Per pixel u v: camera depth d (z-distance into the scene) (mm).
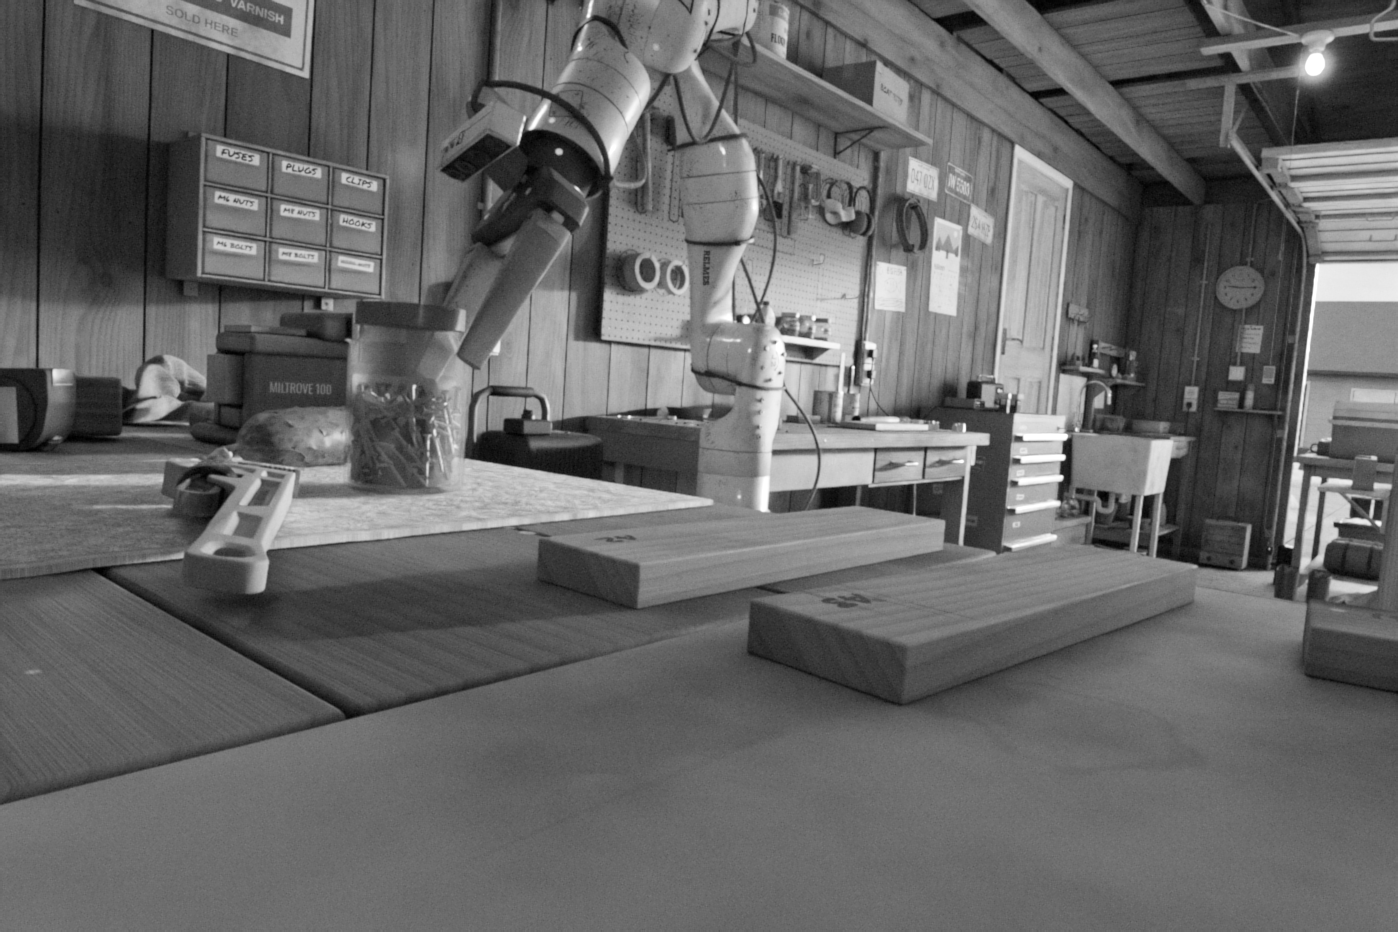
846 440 2741
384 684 262
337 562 414
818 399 3435
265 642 292
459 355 604
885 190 3970
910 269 4217
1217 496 6544
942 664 287
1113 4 3834
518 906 158
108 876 156
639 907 160
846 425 3157
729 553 406
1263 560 6366
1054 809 210
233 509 393
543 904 159
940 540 555
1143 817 208
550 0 2494
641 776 213
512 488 680
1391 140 4103
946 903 167
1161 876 182
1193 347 6621
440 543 476
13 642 273
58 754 201
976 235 4711
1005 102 4828
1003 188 4913
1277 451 6295
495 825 185
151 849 166
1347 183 4673
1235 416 6458
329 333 899
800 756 231
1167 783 228
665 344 2968
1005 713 273
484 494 637
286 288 1917
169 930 143
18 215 1640
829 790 213
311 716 235
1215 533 6392
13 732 210
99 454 749
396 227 2225
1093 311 6271
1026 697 290
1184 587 441
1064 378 5945
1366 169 4518
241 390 863
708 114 1048
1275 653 364
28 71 1625
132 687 245
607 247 2727
